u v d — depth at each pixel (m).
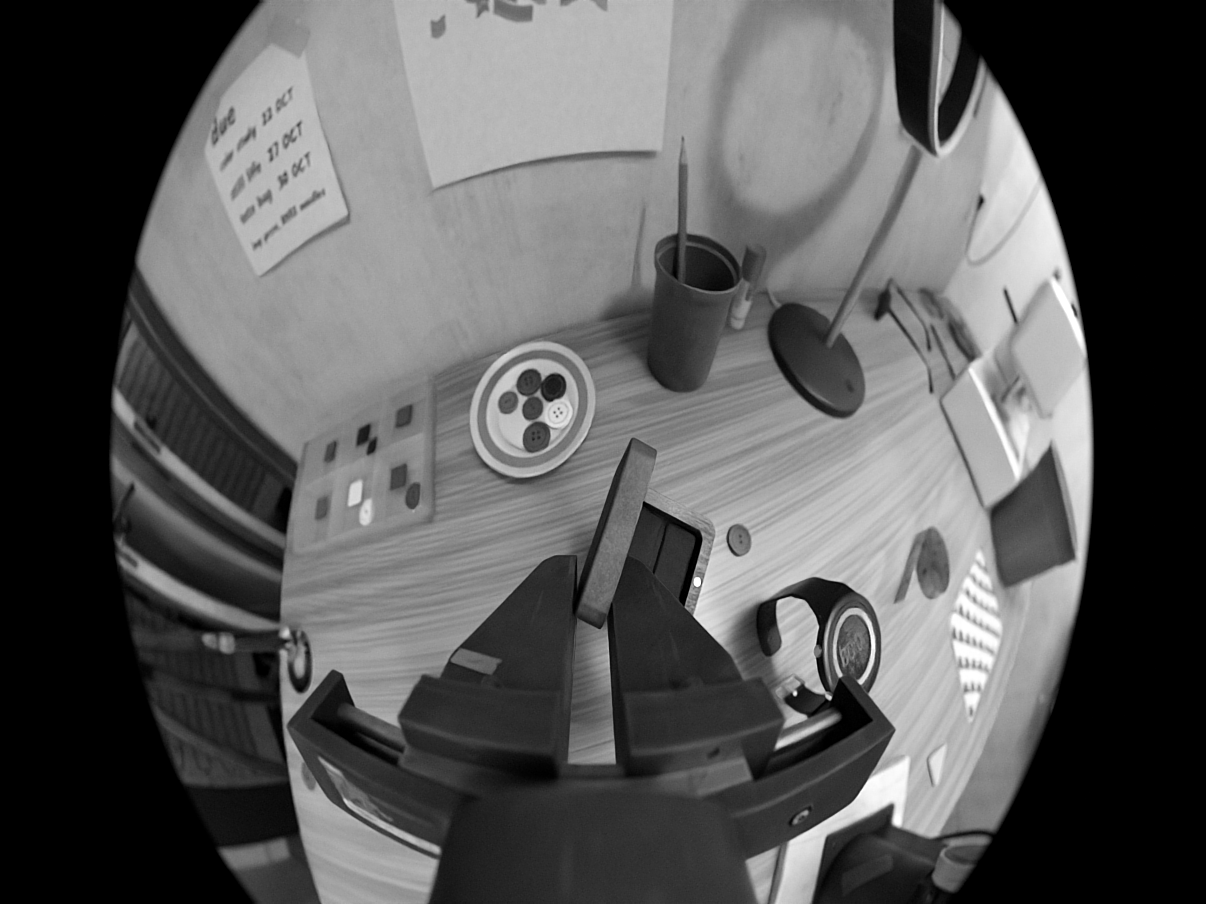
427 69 0.112
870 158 0.211
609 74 0.154
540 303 0.305
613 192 0.235
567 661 0.074
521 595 0.097
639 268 0.307
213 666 0.291
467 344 0.311
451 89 0.131
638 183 0.234
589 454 0.255
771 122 0.194
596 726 0.171
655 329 0.250
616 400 0.277
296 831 0.351
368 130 0.123
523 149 0.183
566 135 0.184
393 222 0.185
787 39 0.126
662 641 0.078
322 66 0.067
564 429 0.256
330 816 0.112
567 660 0.074
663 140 0.205
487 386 0.270
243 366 0.174
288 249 0.140
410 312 0.253
